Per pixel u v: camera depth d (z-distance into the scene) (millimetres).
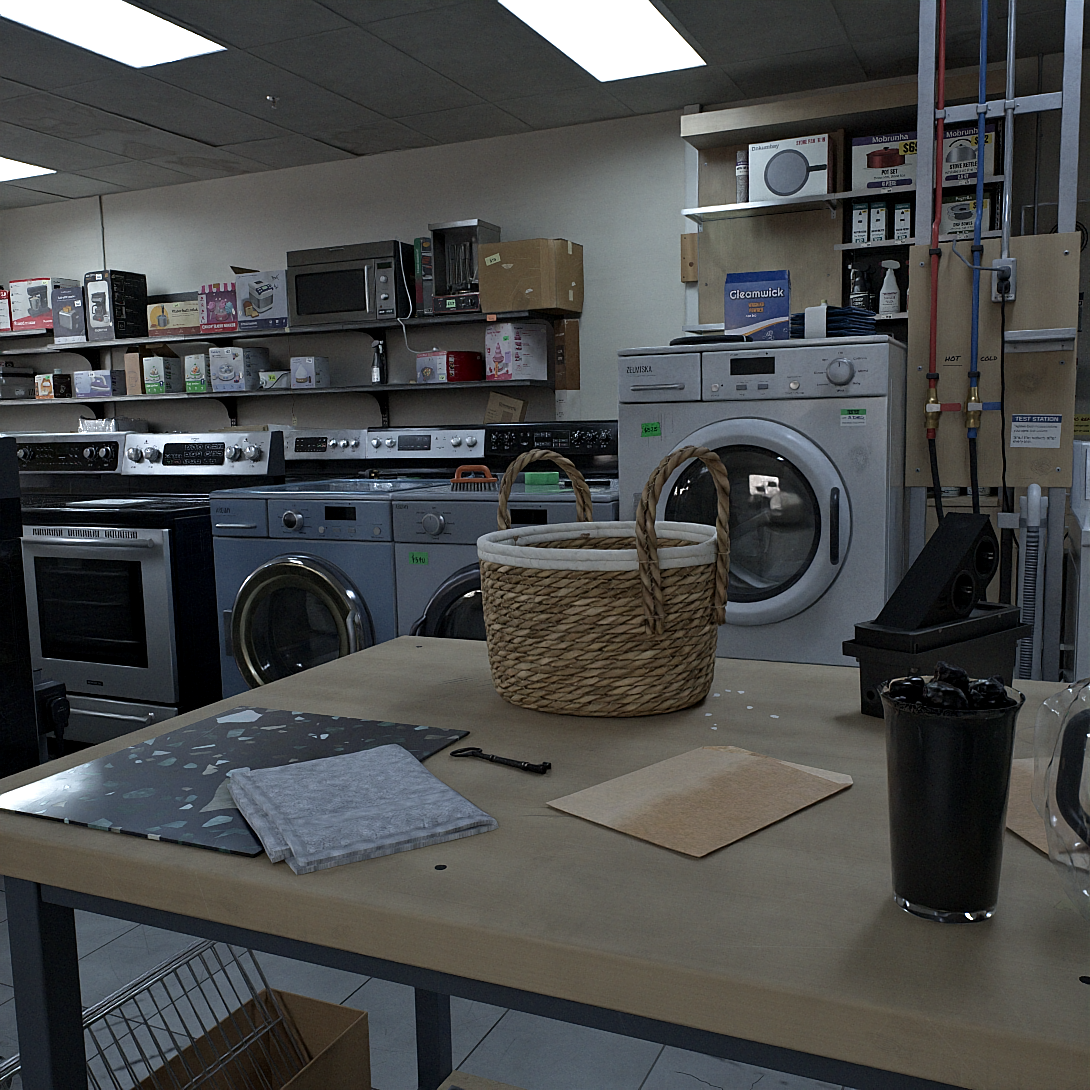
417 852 789
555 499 2885
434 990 758
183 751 1039
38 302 7278
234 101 5415
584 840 804
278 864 773
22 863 842
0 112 5514
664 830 813
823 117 5050
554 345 5927
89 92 5222
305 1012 1701
